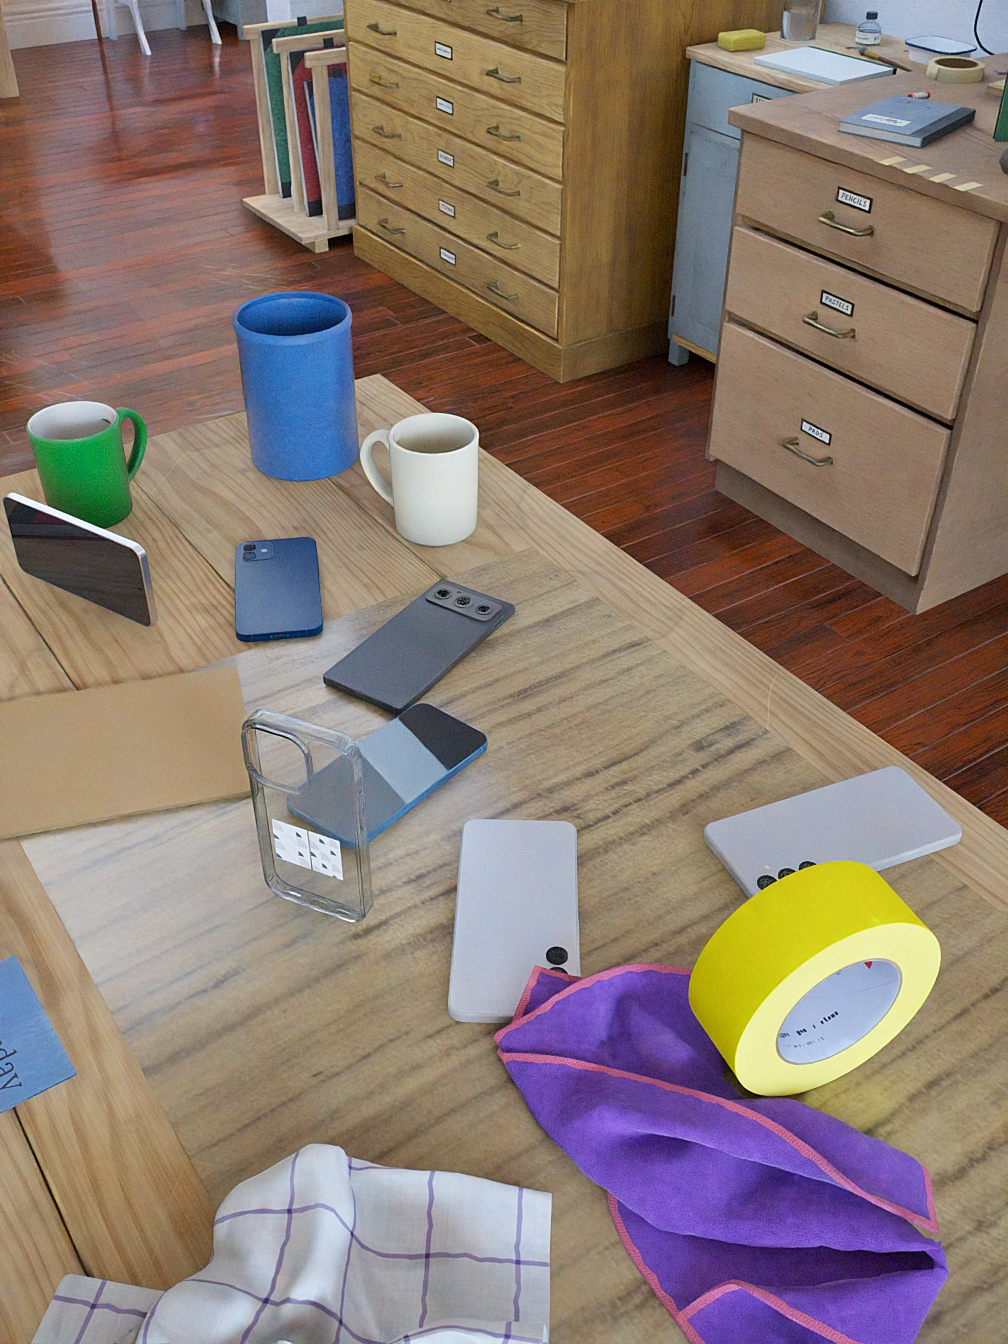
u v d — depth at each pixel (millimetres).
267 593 1121
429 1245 666
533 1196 678
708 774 953
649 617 1110
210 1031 775
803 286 2320
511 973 799
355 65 3470
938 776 2066
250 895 859
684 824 913
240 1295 616
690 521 2667
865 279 2210
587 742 981
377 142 3511
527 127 2938
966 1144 718
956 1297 651
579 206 2937
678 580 2498
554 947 814
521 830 896
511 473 1303
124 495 1217
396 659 1045
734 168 2840
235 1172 703
